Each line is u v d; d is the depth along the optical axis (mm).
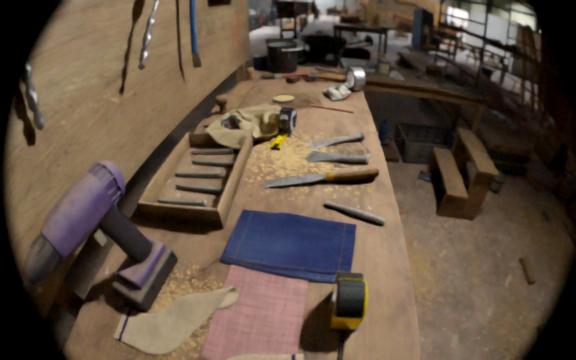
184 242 472
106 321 314
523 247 1319
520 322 895
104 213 268
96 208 251
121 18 384
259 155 703
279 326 345
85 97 346
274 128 803
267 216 519
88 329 290
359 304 302
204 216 485
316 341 326
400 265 425
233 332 334
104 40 357
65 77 283
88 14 287
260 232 489
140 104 527
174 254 420
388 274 412
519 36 6658
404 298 372
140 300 326
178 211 484
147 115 563
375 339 321
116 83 428
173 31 602
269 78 1235
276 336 331
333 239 473
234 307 368
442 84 1730
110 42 376
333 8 19663
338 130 809
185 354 298
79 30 281
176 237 481
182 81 711
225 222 511
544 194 1739
